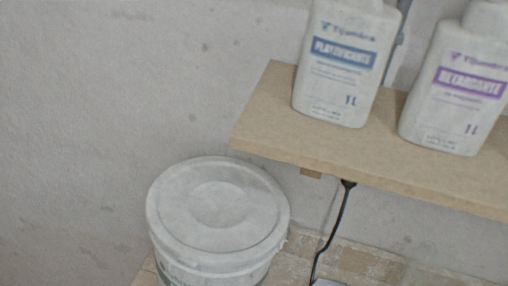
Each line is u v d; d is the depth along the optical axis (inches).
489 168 24.26
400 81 30.67
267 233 30.51
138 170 42.80
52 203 49.59
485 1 20.54
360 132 25.45
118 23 34.09
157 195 31.76
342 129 25.46
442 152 24.89
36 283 61.12
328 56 23.47
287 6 29.81
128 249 50.69
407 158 24.08
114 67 36.57
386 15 21.89
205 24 32.18
